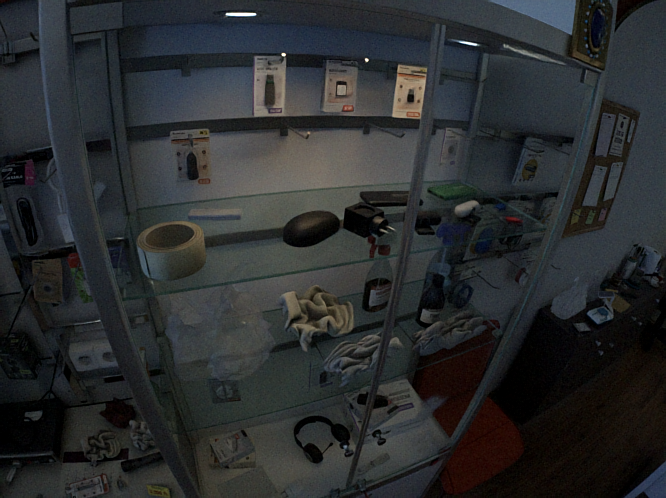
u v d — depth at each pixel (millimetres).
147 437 854
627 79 1242
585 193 1480
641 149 1568
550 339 1788
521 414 2015
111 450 816
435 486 1686
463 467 1341
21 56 515
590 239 1743
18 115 570
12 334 750
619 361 2470
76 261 745
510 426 1501
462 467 1340
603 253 1920
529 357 1943
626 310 1838
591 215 1596
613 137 1366
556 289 1838
